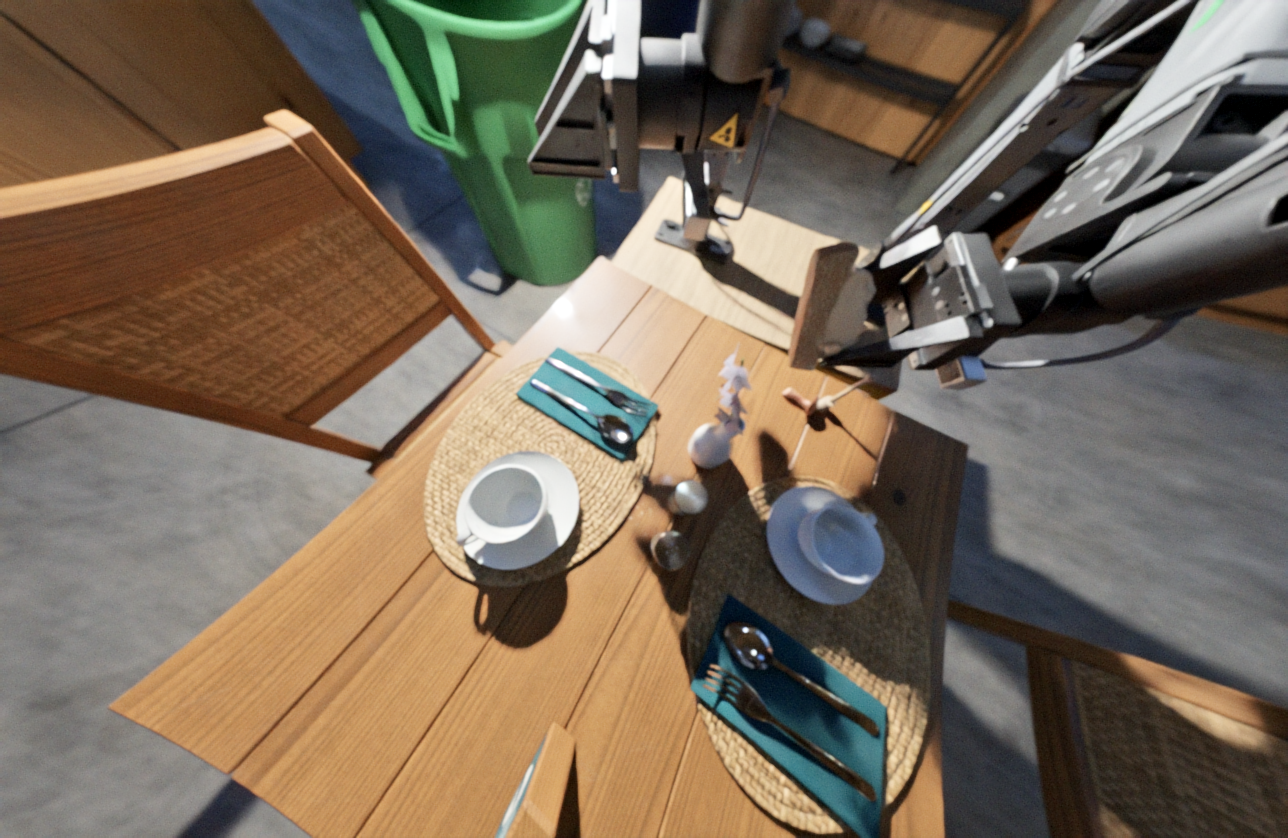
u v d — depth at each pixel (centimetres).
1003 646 110.4
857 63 197.1
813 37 188.2
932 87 185.7
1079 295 25.8
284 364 51.4
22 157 107.4
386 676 33.1
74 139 110.1
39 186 36.3
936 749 36.0
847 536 39.9
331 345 54.8
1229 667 116.9
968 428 142.2
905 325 30.3
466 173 105.4
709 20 21.1
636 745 33.0
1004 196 153.3
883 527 43.8
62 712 86.4
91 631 91.1
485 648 34.6
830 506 37.1
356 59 190.0
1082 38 37.4
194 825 81.1
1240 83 25.4
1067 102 39.5
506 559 35.9
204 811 81.7
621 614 37.0
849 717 34.7
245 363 48.5
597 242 163.0
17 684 87.9
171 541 98.3
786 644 36.6
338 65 186.0
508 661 34.3
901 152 214.2
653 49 23.9
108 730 85.5
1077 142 136.6
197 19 115.2
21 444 105.1
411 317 63.0
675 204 76.4
